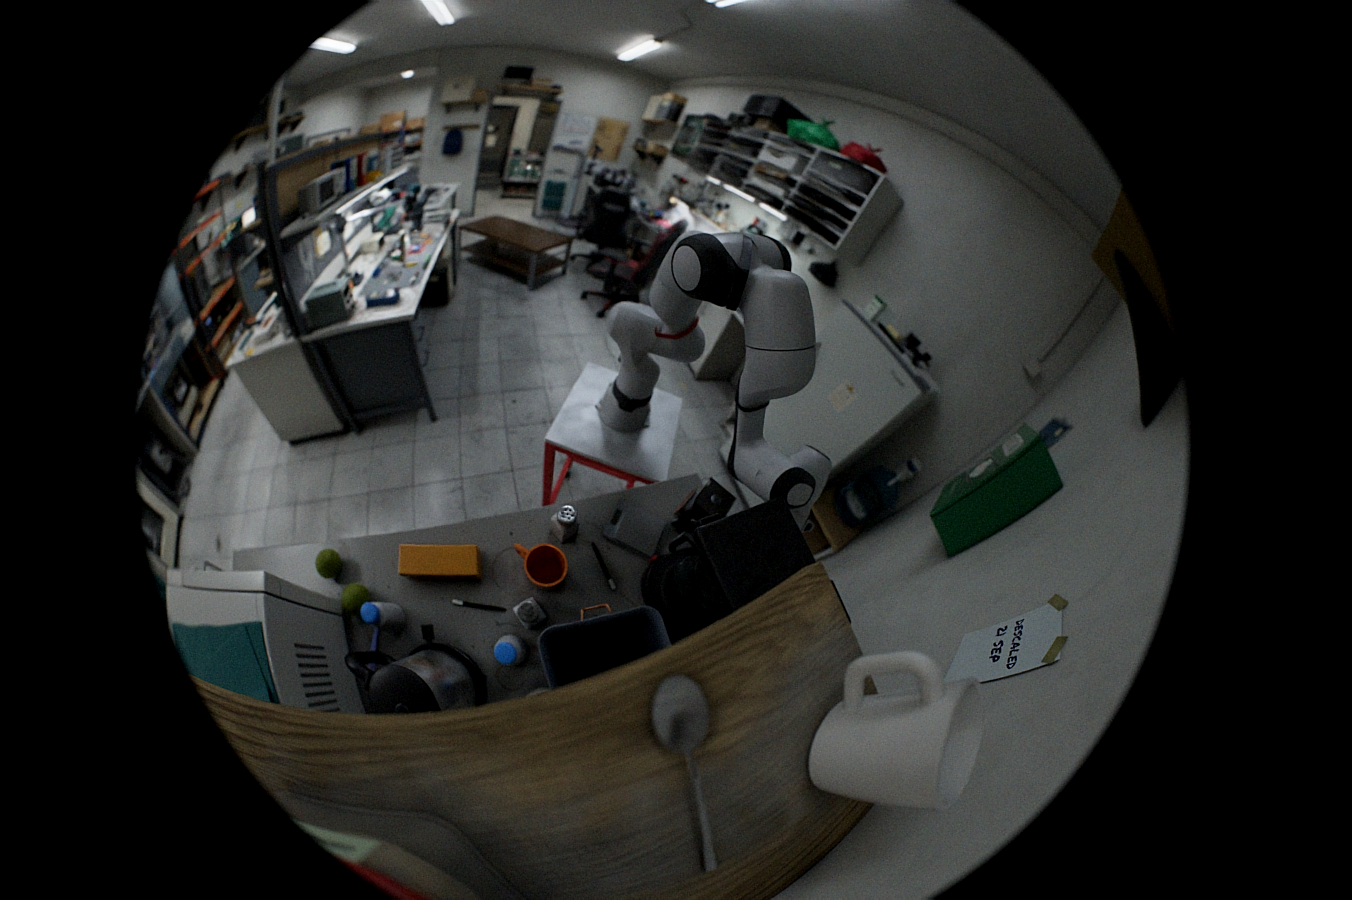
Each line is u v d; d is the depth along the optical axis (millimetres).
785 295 348
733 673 131
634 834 59
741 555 388
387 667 204
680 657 129
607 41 1229
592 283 3016
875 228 1249
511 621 475
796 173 1383
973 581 291
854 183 1292
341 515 970
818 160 1226
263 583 118
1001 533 326
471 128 2095
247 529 503
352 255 912
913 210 1042
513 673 416
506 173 3788
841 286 1669
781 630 154
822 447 1412
